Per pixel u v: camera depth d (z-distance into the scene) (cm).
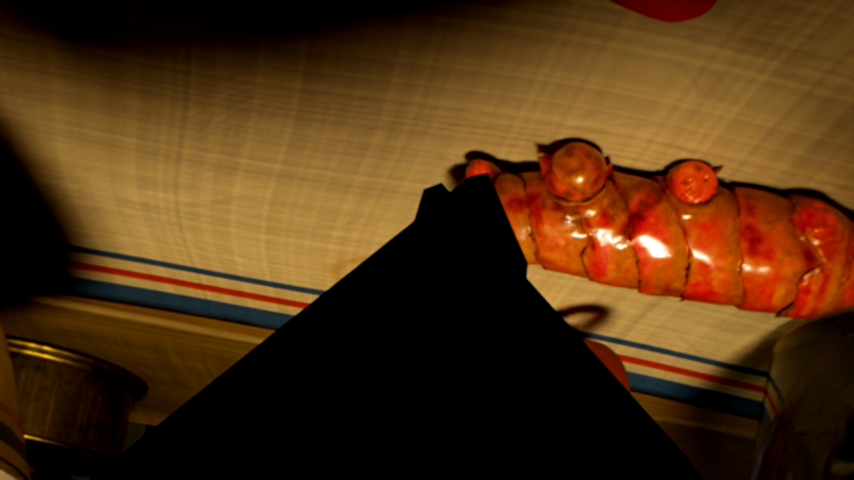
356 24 24.4
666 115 25.8
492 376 7.0
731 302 28.4
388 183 31.3
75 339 51.5
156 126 30.3
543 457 6.0
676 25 22.6
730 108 25.1
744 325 37.0
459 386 7.0
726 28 22.5
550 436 6.2
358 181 31.5
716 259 27.4
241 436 7.5
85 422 54.0
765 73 23.7
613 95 25.4
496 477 6.0
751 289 27.7
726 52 23.2
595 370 6.6
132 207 35.8
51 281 43.7
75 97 29.5
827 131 25.4
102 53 27.2
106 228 37.8
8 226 39.0
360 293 8.9
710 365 40.9
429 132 28.3
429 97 26.7
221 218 35.5
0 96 30.1
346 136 29.2
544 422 6.3
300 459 7.1
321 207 33.5
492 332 7.5
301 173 31.6
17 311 48.8
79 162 33.2
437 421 6.8
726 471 55.3
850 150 26.0
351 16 24.1
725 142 26.5
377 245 35.5
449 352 7.5
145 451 7.8
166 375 54.9
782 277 27.4
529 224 28.0
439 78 25.9
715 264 27.4
